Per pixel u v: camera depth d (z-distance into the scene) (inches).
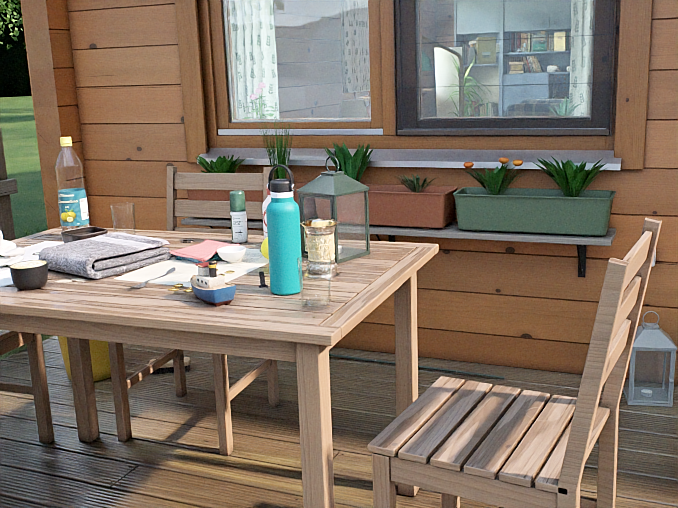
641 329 112.92
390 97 127.93
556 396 74.41
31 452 105.68
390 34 125.63
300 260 69.86
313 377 62.78
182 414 115.68
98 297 71.26
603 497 73.67
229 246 83.50
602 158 113.13
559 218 112.85
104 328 70.66
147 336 69.11
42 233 101.37
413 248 85.72
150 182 148.68
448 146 126.03
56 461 102.81
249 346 65.49
